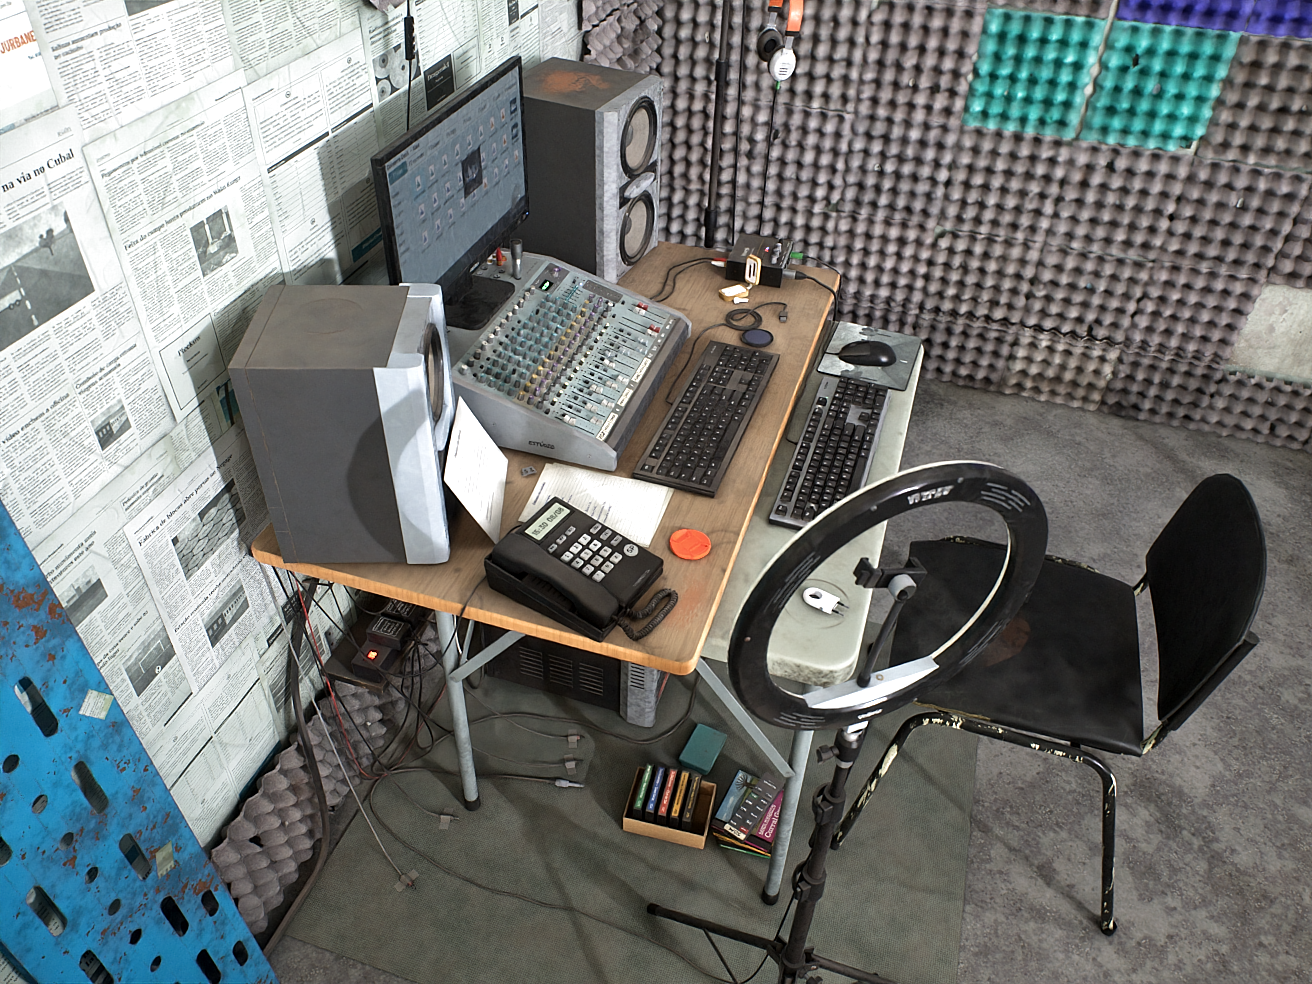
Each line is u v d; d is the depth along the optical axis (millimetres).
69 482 1208
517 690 2271
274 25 1377
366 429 1333
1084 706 1712
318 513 1425
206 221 1333
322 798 1858
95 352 1203
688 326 1975
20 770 1146
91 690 1227
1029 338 3101
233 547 1548
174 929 1569
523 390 1694
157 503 1363
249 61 1347
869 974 1625
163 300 1290
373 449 1355
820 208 3052
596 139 1953
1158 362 3013
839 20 2704
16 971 1304
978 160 2814
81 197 1134
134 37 1156
